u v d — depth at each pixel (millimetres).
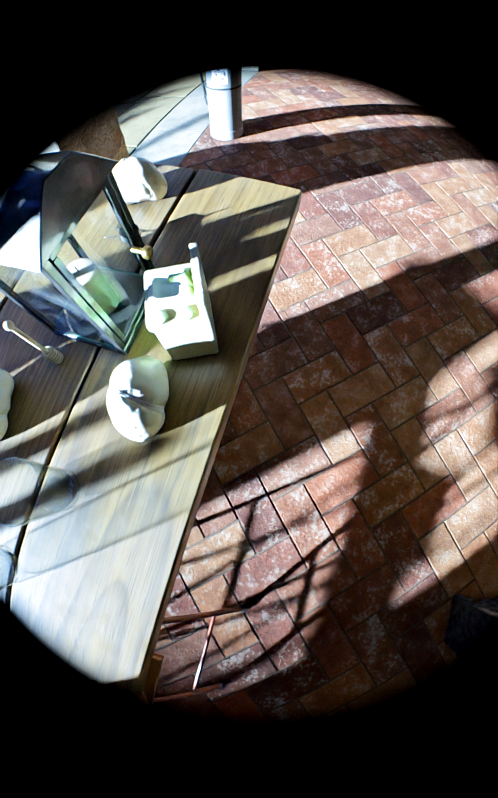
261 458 1124
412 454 1152
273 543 1044
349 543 1052
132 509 355
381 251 1423
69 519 347
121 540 344
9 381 368
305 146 1637
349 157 1630
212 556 1023
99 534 345
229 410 421
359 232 1451
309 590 1003
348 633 964
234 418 1163
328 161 1604
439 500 1105
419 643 954
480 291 1391
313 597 996
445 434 1179
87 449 372
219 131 1575
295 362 1238
